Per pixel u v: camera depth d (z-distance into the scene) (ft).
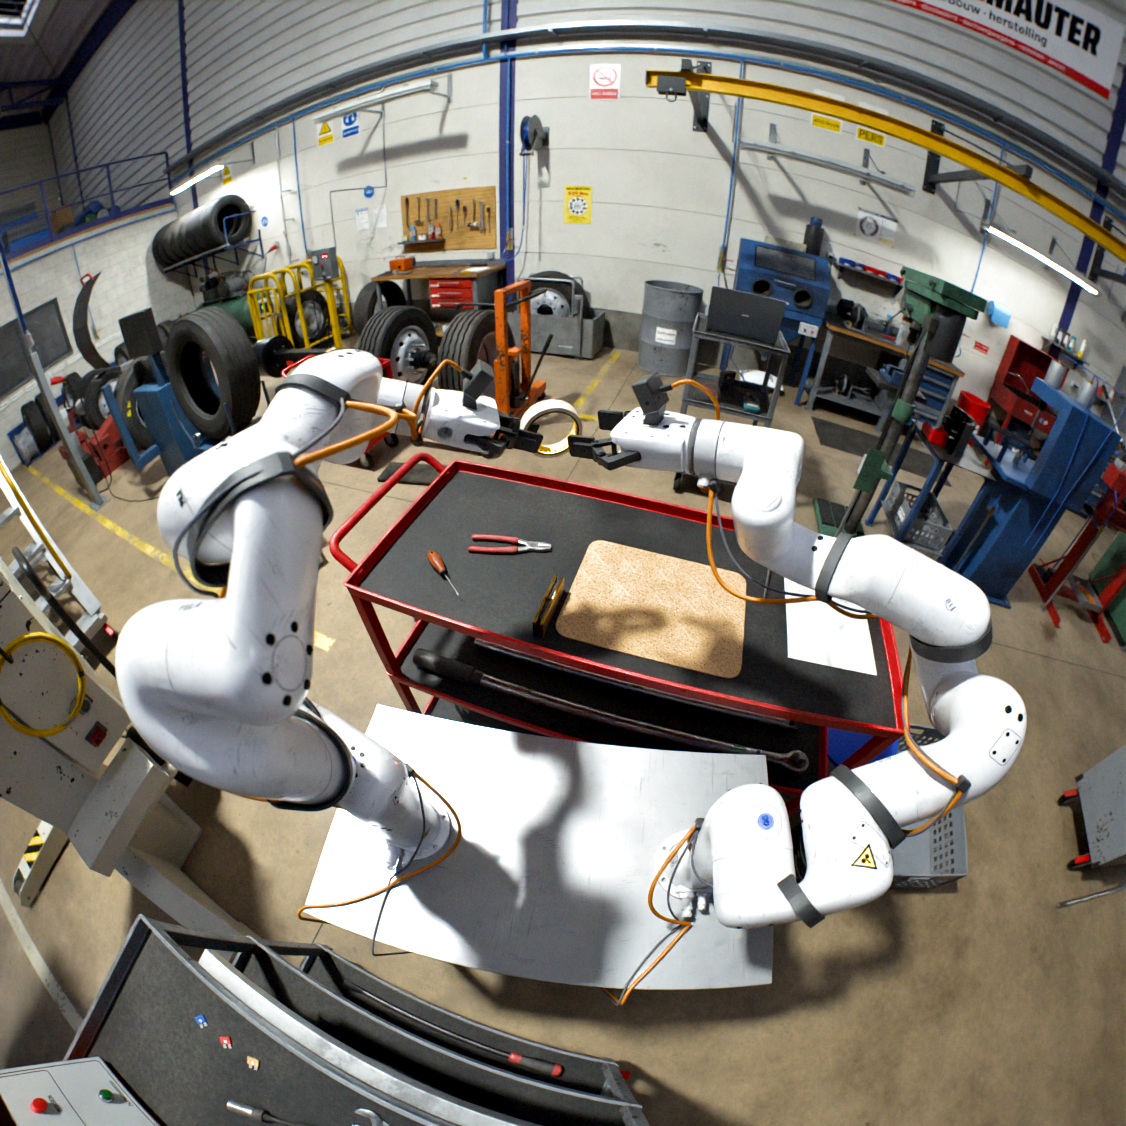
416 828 1.820
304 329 15.125
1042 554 7.940
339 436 1.589
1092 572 6.863
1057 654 5.550
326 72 9.771
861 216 9.571
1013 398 9.460
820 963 2.924
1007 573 6.251
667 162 10.639
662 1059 2.369
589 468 9.425
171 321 16.969
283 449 0.879
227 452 0.848
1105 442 3.712
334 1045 0.989
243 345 6.361
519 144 11.337
